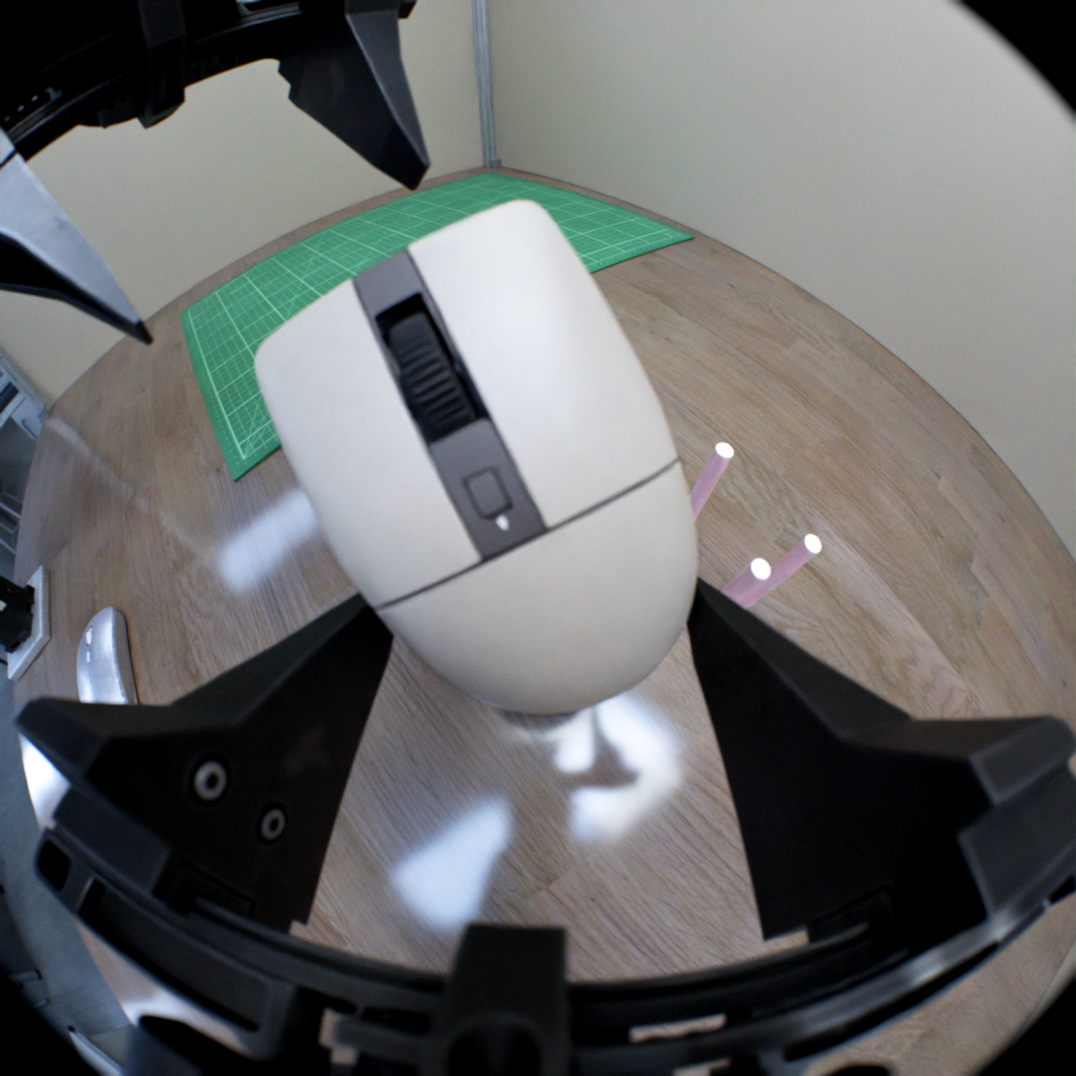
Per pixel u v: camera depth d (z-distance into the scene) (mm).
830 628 210
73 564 229
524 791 177
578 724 192
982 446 288
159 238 351
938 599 214
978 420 288
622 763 183
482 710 195
